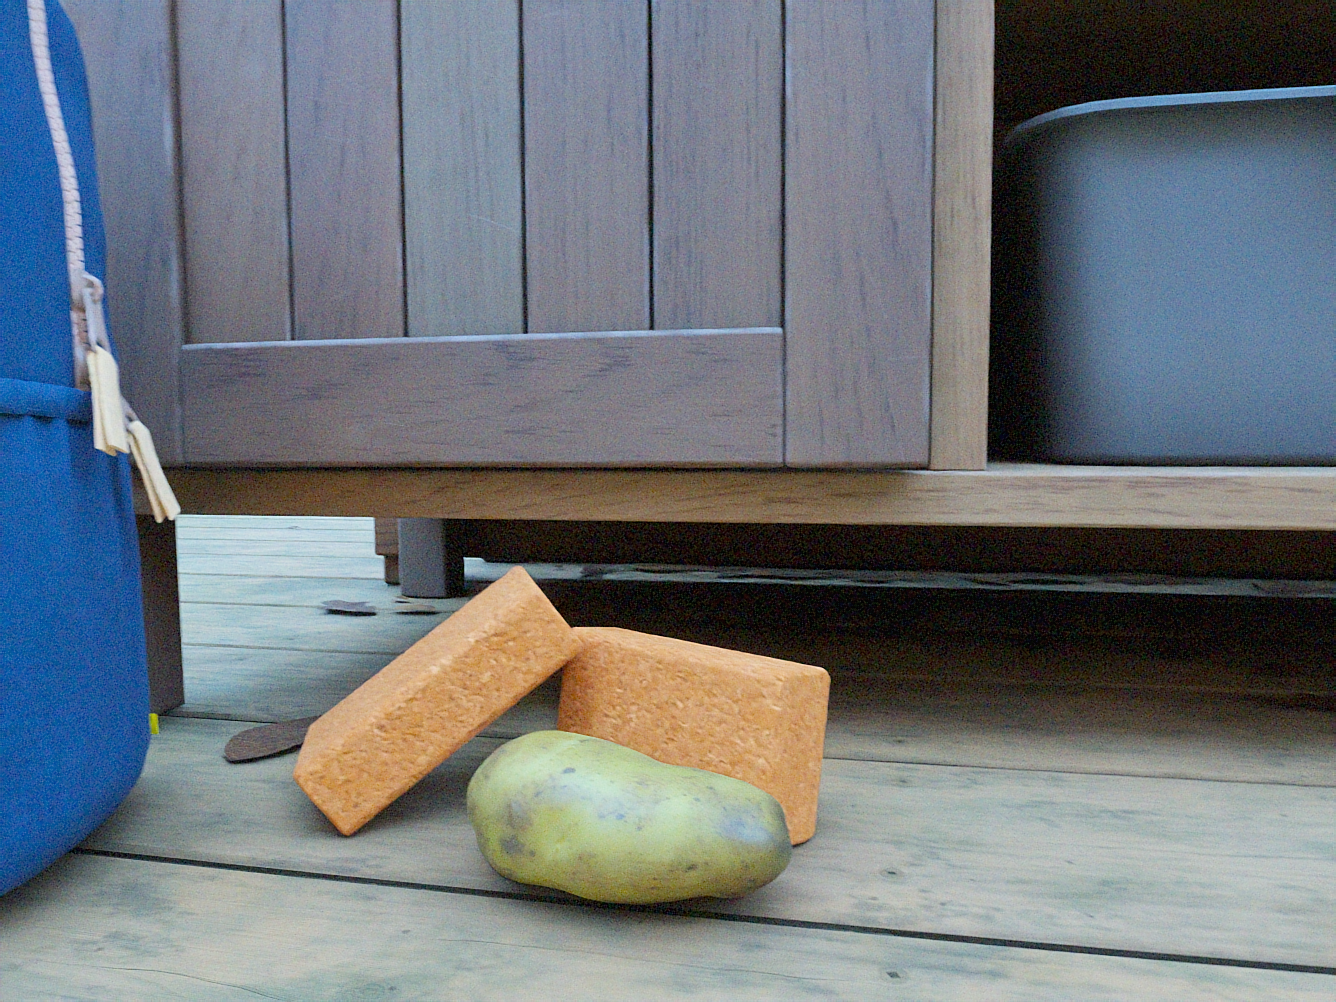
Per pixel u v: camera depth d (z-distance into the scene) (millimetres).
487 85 380
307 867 315
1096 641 645
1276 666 558
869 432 356
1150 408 398
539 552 850
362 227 395
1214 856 316
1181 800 364
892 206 348
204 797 373
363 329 399
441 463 392
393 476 418
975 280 365
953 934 273
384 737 334
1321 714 473
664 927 274
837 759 414
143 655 343
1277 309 382
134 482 445
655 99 367
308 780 328
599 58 370
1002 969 251
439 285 391
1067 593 831
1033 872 306
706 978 248
